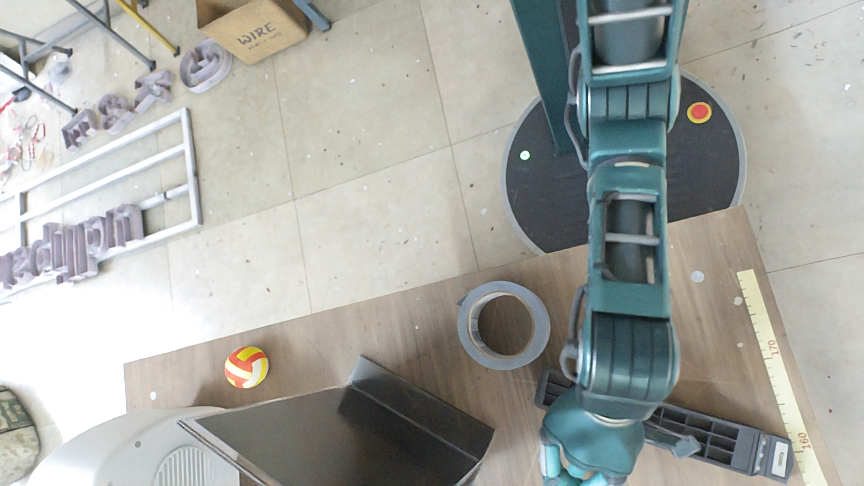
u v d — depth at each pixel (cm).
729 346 57.0
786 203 124.3
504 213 150.3
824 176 122.1
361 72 175.4
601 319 38.6
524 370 64.9
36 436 212.2
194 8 210.1
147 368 88.6
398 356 71.5
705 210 108.7
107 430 66.1
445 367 68.8
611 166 45.9
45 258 217.3
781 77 128.0
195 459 70.3
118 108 215.6
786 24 129.1
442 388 68.6
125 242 198.8
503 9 158.7
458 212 155.8
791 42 128.2
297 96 184.3
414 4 170.9
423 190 161.1
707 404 57.1
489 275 68.1
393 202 164.6
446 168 159.1
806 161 123.8
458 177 157.2
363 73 175.0
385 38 173.4
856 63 122.9
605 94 46.3
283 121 185.3
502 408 65.3
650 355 36.3
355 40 177.9
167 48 213.1
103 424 69.0
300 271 174.6
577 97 49.1
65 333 214.7
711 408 56.9
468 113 158.7
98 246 208.8
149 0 221.6
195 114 202.0
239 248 185.6
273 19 173.3
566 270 64.5
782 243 123.7
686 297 59.2
